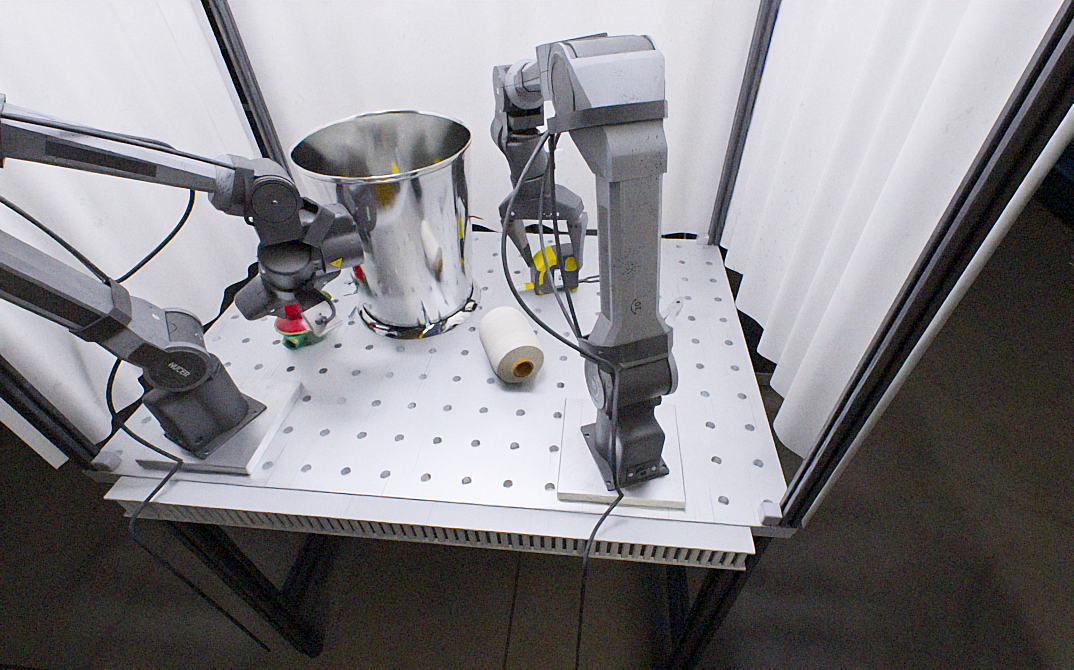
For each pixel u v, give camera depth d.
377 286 0.729
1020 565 1.268
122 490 0.604
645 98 0.407
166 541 1.347
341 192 0.614
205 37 0.799
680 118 0.859
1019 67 0.327
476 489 0.595
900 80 0.441
